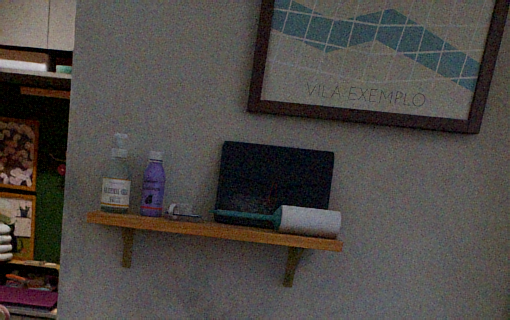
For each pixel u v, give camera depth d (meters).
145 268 1.141
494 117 1.011
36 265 2.747
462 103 1.001
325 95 1.020
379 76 1.003
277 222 0.973
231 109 1.052
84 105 1.076
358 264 1.098
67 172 1.110
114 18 1.033
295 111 1.023
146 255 1.134
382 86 1.007
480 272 1.079
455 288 1.091
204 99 1.052
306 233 0.977
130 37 1.038
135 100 1.064
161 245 1.127
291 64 1.013
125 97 1.065
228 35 1.021
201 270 1.131
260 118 1.050
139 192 1.105
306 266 1.109
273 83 1.023
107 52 1.048
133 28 1.034
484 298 1.090
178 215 1.003
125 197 1.029
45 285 2.844
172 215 0.986
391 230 1.076
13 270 2.822
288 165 1.046
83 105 1.076
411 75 0.998
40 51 2.458
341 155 1.052
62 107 2.655
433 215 1.062
